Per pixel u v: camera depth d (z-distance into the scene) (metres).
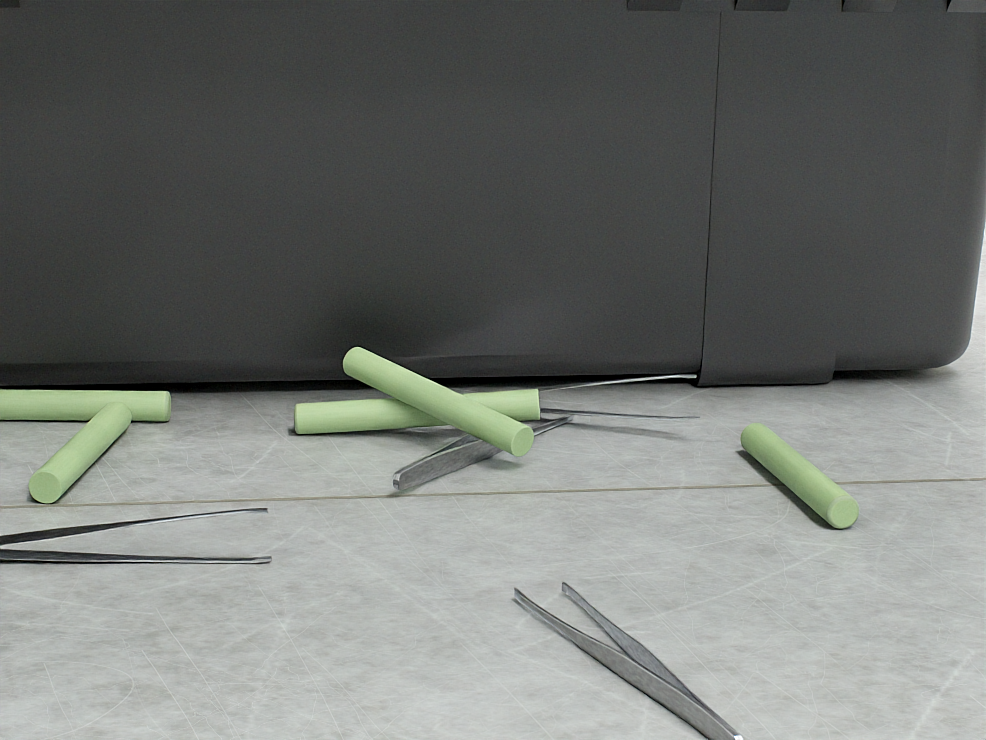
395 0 0.772
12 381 0.806
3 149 0.778
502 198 0.808
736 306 0.833
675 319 0.832
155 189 0.789
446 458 0.725
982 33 0.817
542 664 0.566
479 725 0.527
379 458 0.747
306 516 0.683
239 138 0.788
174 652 0.570
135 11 0.769
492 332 0.823
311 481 0.720
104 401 0.781
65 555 0.639
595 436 0.778
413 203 0.804
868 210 0.829
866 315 0.842
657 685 0.541
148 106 0.780
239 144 0.789
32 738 0.515
